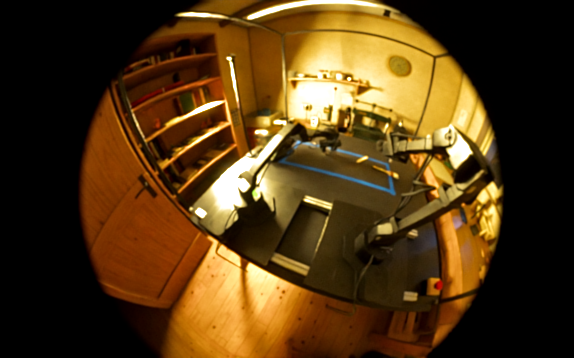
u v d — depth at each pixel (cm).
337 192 65.2
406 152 24.9
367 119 141.0
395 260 35.7
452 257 30.9
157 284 60.7
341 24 61.2
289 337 68.4
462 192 7.9
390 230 26.4
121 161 33.8
